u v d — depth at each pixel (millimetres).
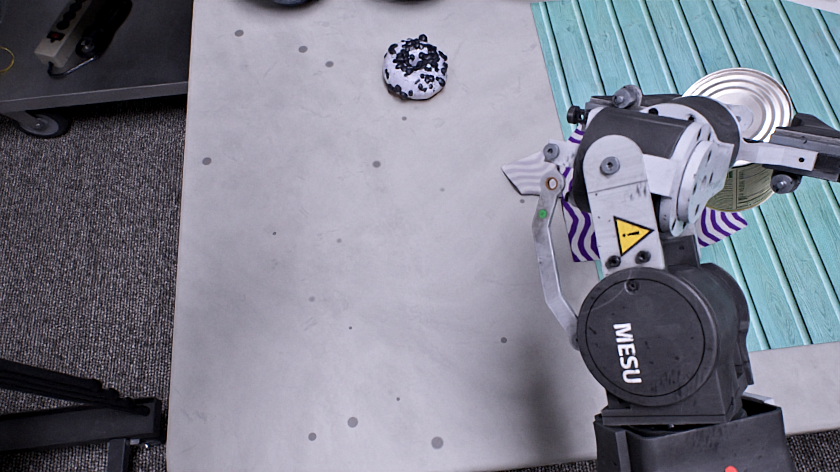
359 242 701
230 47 827
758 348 639
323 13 849
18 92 1519
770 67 792
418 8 850
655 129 310
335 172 741
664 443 292
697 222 698
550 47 814
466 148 752
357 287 678
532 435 608
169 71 1537
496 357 642
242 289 680
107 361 1415
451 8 848
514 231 703
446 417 617
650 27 825
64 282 1500
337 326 660
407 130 764
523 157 744
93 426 1256
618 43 814
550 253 338
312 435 613
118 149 1661
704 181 320
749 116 384
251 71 809
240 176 741
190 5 1630
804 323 649
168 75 1532
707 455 295
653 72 793
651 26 825
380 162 746
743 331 340
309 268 689
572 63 802
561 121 764
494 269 684
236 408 625
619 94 435
